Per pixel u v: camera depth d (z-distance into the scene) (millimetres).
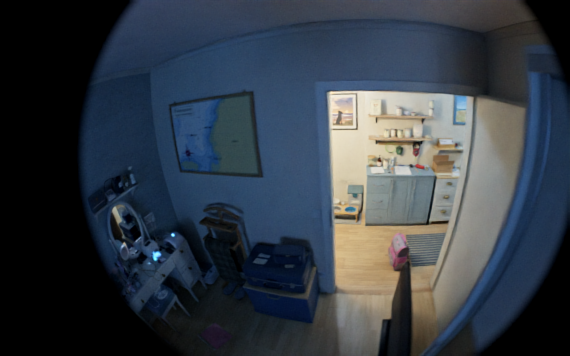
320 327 1658
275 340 1475
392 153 3270
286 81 1517
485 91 1306
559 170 211
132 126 1508
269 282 1625
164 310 1158
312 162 1674
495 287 363
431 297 1847
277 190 1796
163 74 1636
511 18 641
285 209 1842
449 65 1307
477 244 1196
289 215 1855
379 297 1984
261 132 1662
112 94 1165
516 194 326
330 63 1437
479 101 1263
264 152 1709
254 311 1805
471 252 1261
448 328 486
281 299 1640
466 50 1244
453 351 408
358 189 3654
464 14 870
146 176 1722
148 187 1741
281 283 1607
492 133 1115
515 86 928
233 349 1269
